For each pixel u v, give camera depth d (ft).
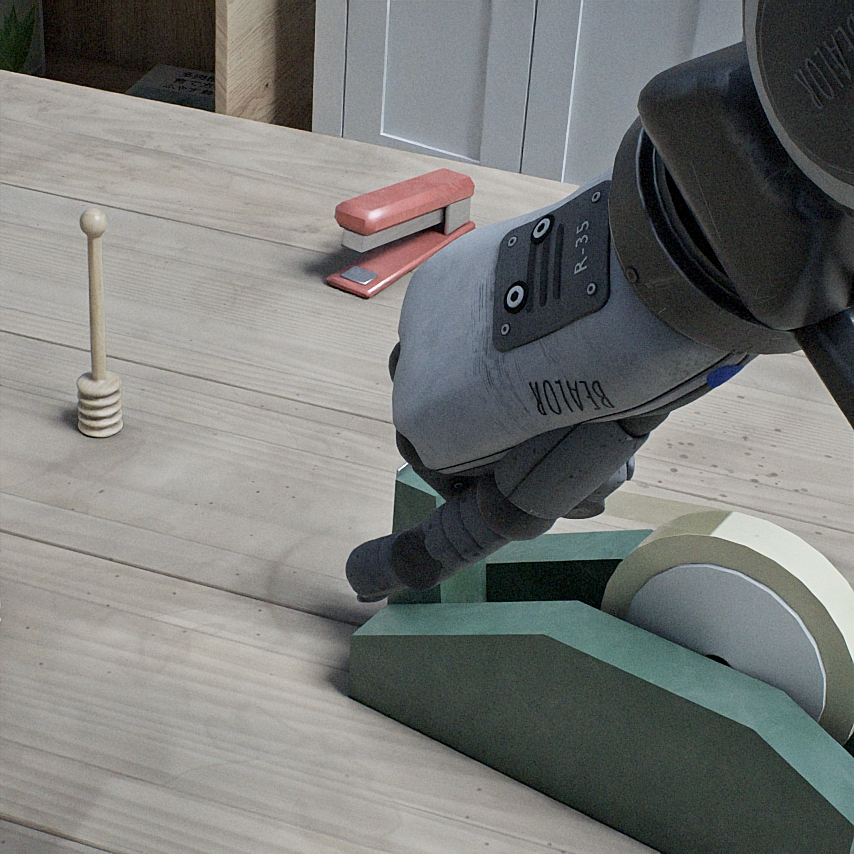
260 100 8.744
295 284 3.296
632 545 2.298
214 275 3.305
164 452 2.824
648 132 1.286
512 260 1.517
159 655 2.426
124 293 3.230
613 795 2.186
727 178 1.230
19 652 2.415
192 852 2.139
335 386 3.014
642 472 2.857
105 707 2.336
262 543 2.645
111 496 2.719
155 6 9.545
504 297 1.506
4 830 2.150
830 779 2.029
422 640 2.258
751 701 2.063
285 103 9.067
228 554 2.618
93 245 2.698
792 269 1.212
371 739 2.316
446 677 2.261
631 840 2.197
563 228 1.476
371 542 1.708
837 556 2.703
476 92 8.261
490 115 8.252
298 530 2.676
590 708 2.148
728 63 1.217
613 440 1.496
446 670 2.256
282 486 2.767
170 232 3.434
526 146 8.231
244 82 8.505
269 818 2.191
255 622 2.495
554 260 1.469
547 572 2.349
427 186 3.370
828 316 1.273
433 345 1.569
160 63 9.700
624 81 7.877
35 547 2.605
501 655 2.193
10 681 2.367
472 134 8.368
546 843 2.184
